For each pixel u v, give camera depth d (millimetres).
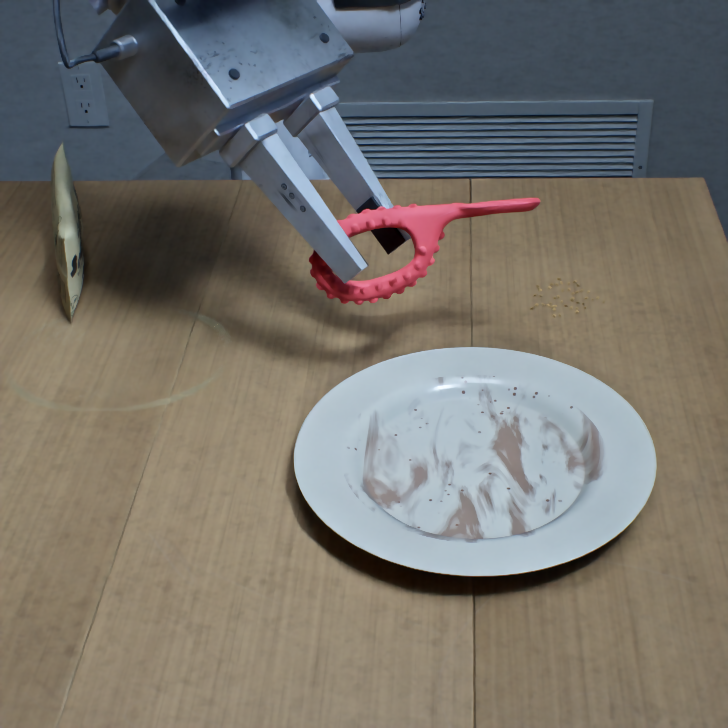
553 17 1923
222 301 803
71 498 643
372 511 601
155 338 769
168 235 883
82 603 578
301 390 716
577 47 1948
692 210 884
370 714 517
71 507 637
